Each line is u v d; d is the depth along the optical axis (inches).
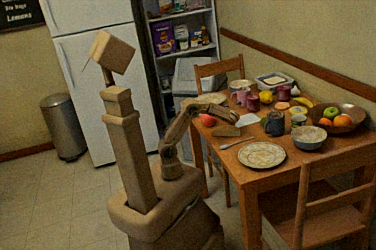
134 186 53.35
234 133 61.00
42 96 122.96
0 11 107.53
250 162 52.94
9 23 109.63
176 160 60.22
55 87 122.90
